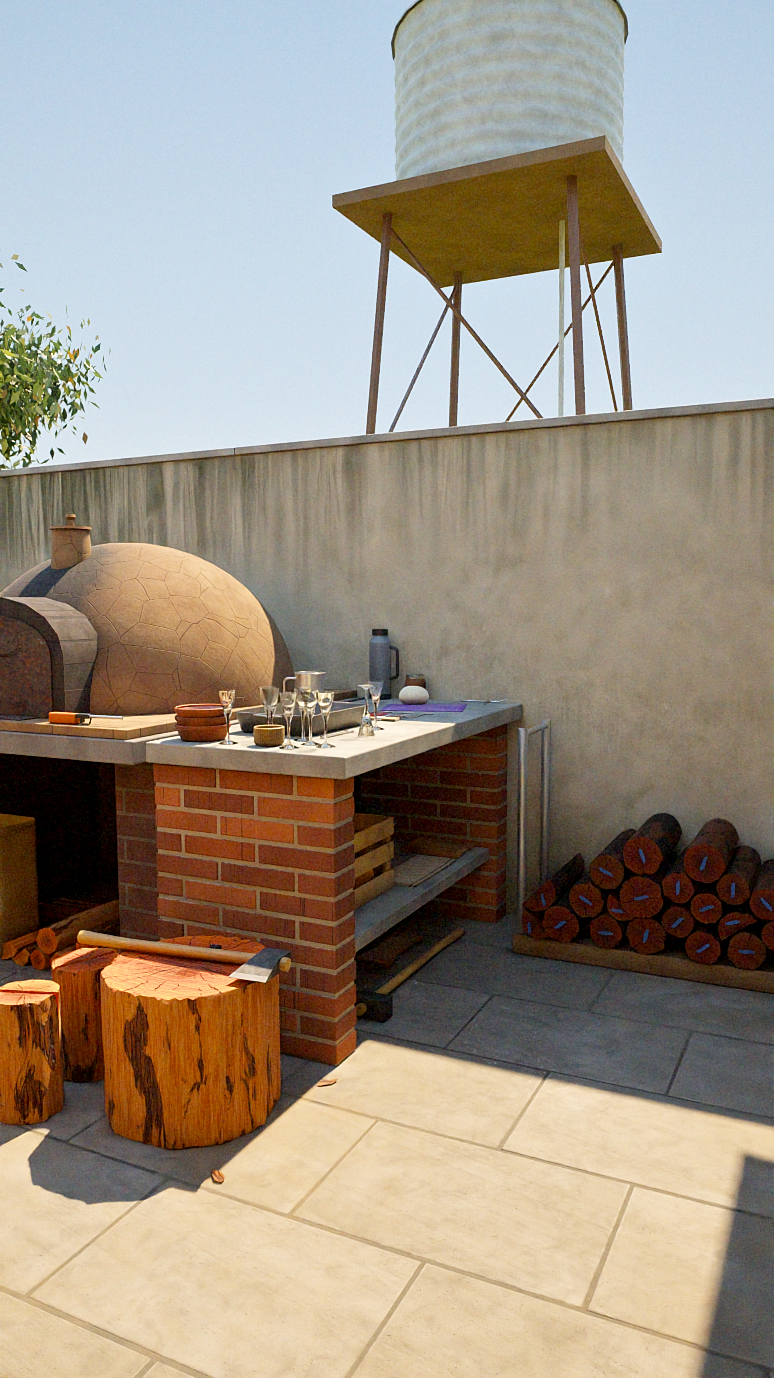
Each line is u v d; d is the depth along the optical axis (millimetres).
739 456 3284
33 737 2877
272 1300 1676
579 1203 1947
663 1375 1503
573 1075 2487
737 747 3365
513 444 3636
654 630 3458
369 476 3916
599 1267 1758
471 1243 1826
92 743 2773
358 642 4000
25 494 4771
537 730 3437
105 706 3081
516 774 3740
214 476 4254
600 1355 1546
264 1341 1580
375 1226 1878
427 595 3844
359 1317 1635
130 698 3096
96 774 4227
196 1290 1701
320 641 4083
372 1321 1625
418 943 3468
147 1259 1783
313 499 4041
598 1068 2520
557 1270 1748
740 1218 1892
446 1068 2527
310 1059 2571
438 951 3338
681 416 3358
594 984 3084
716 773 3404
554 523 3591
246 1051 2193
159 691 3126
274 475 4118
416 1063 2556
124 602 3192
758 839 3358
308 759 2456
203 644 3236
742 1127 2225
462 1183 2018
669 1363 1527
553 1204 1944
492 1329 1604
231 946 2442
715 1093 2384
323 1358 1543
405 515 3859
